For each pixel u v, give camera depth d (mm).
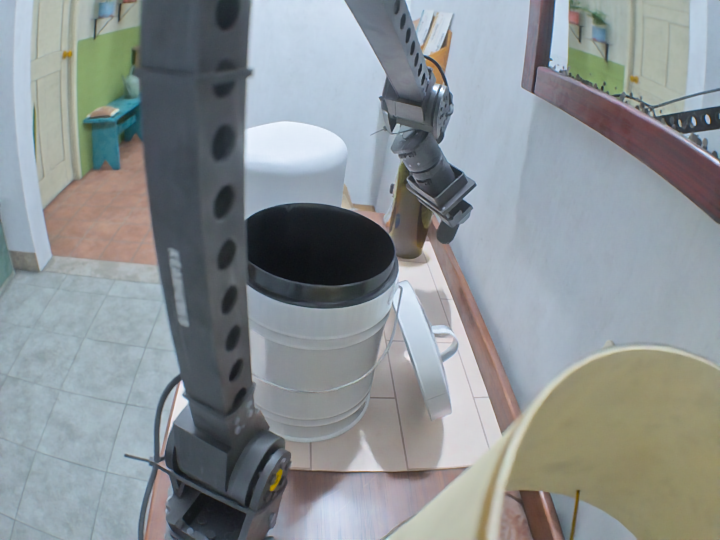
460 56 892
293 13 1391
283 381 455
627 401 185
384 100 500
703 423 163
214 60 143
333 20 1416
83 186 2736
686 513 174
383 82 1557
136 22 3225
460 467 502
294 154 581
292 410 479
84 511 987
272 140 621
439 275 866
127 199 2641
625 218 381
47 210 2401
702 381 157
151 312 1812
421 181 646
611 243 404
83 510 988
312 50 1475
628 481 217
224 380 236
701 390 159
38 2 1694
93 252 2106
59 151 2510
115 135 2867
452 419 568
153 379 1510
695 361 155
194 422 279
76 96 2505
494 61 713
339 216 538
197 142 153
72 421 1253
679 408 173
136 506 1065
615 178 397
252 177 561
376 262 522
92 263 2021
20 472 1002
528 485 259
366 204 1832
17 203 1674
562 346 483
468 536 100
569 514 392
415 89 452
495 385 595
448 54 972
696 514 165
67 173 2680
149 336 1691
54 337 1556
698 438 167
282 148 596
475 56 804
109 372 1485
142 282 1971
